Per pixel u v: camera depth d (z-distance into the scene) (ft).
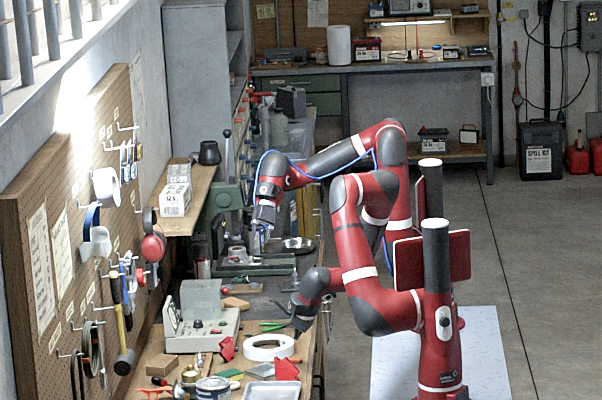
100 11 14.078
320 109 35.475
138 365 17.756
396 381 16.694
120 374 15.326
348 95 37.109
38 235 12.623
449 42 36.591
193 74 21.762
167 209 18.843
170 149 22.026
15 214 11.999
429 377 15.660
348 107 36.921
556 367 24.857
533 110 37.021
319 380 22.445
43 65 11.988
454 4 36.343
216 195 20.529
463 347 17.562
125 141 17.112
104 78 16.661
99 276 15.234
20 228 12.030
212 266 20.887
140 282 16.802
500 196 34.841
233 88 23.815
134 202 17.558
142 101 19.528
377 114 37.206
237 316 18.536
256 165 24.721
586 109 36.961
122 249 16.632
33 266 12.400
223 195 20.485
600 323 26.682
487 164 35.677
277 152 17.473
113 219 16.157
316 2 36.456
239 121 22.284
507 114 37.074
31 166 12.955
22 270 12.124
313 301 16.818
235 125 22.481
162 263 20.061
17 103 10.584
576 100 36.912
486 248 31.160
